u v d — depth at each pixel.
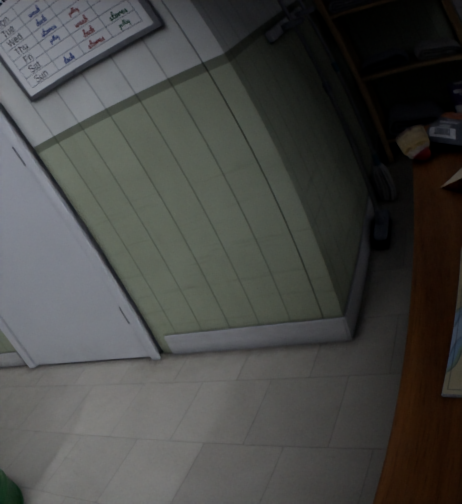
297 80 1.560
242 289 1.769
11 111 1.838
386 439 1.184
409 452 0.407
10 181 2.086
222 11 1.250
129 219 1.884
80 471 1.996
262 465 1.446
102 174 1.809
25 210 2.159
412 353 0.490
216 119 1.376
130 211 1.854
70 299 2.397
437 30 1.641
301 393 1.558
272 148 1.323
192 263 1.840
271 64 1.414
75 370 2.679
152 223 1.829
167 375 2.143
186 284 1.930
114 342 2.416
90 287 2.254
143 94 1.468
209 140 1.444
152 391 2.121
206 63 1.259
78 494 1.892
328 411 1.419
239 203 1.536
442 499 0.342
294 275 1.577
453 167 0.663
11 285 2.602
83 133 1.725
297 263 1.538
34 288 2.505
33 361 2.981
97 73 1.507
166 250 1.877
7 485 2.016
